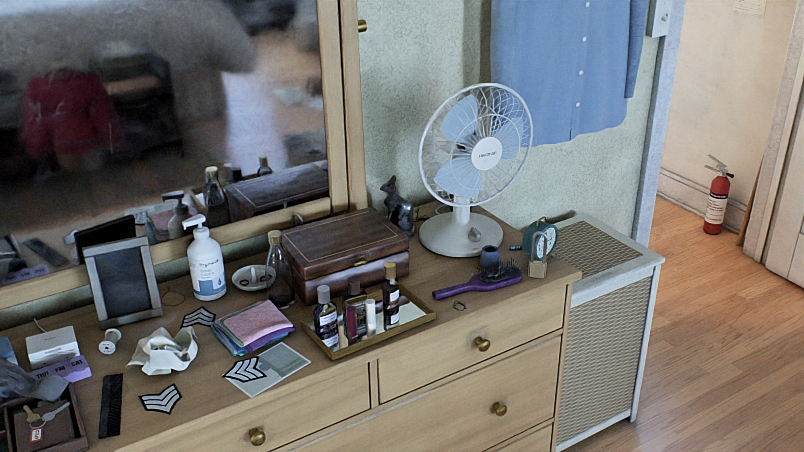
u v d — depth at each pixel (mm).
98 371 1543
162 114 1627
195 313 1709
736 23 3369
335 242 1771
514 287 1780
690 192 3809
